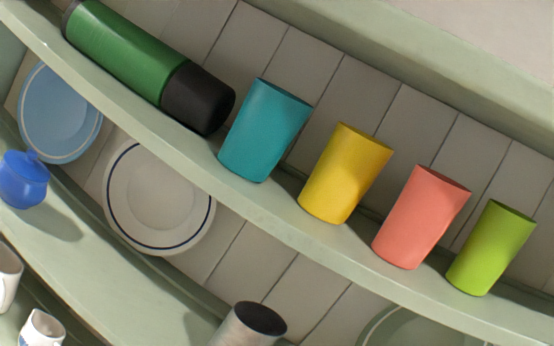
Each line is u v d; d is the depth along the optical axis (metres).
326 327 0.545
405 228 0.384
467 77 0.332
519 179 0.510
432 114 0.586
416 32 0.357
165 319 0.494
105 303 0.465
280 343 0.540
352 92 0.637
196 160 0.445
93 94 0.499
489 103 0.344
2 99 0.876
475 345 0.436
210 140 0.553
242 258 0.625
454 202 0.375
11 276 0.571
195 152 0.471
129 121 0.473
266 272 0.606
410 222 0.384
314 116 0.648
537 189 0.494
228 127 0.685
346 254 0.364
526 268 0.461
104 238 0.631
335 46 0.637
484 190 0.527
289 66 0.681
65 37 0.631
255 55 0.705
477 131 0.555
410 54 0.356
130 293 0.518
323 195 0.442
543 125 0.298
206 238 0.654
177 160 0.442
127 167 0.714
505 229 0.356
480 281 0.351
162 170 0.702
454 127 0.569
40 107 0.814
